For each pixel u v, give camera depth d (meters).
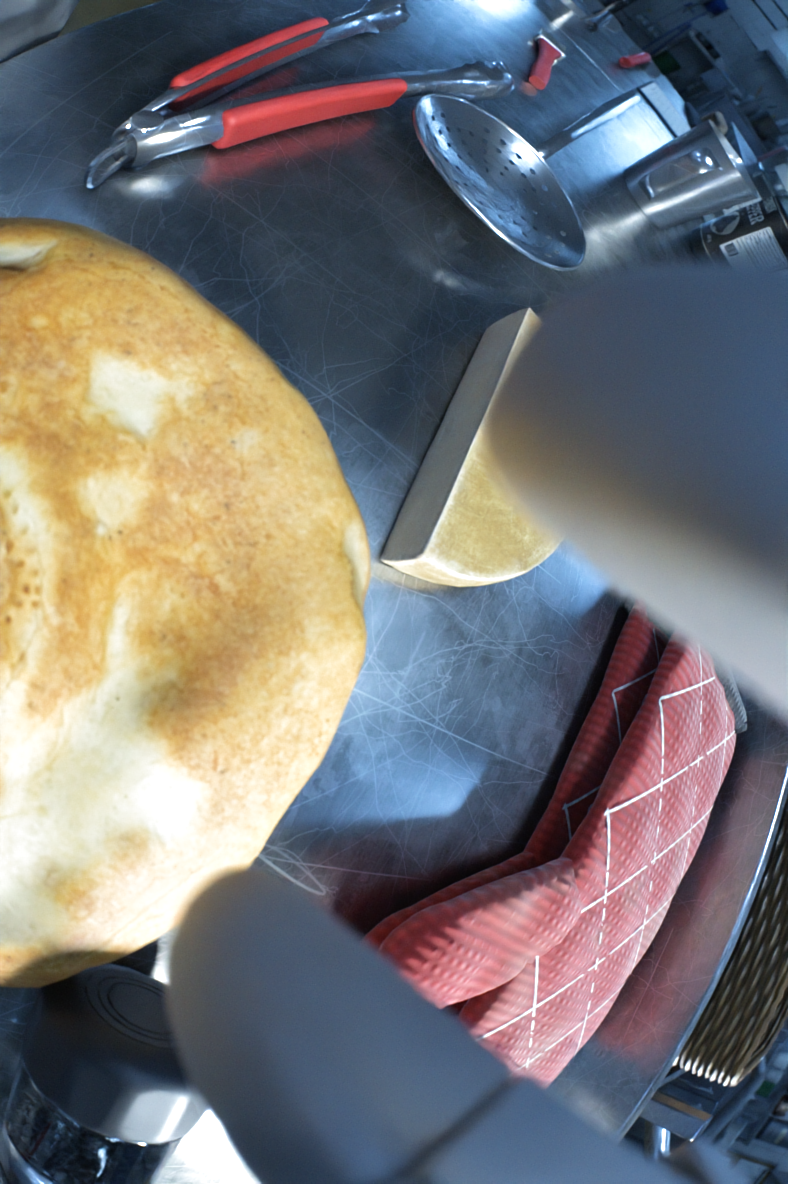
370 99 0.188
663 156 0.337
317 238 0.190
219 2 0.154
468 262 0.240
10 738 0.091
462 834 0.215
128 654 0.112
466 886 0.197
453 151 0.236
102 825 0.102
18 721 0.092
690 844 0.261
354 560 0.148
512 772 0.234
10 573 0.091
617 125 0.413
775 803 0.279
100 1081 0.072
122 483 0.110
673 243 0.425
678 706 0.246
